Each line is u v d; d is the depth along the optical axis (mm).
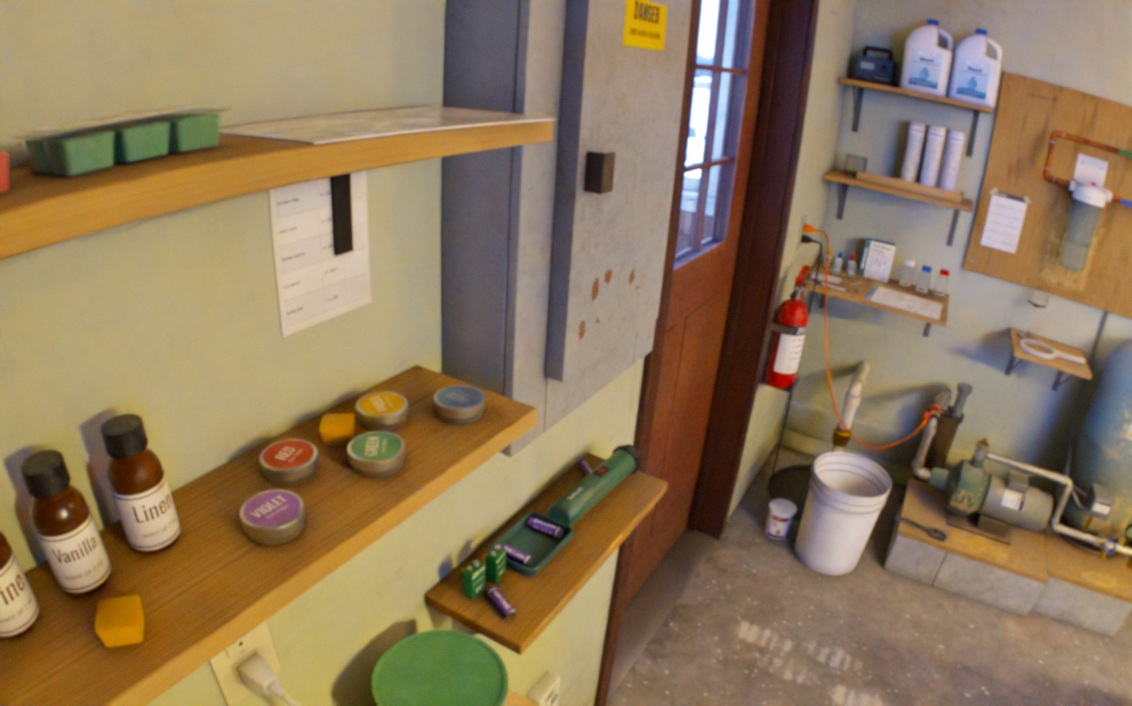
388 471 514
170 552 414
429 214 645
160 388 446
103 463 417
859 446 2880
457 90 595
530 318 679
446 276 684
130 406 427
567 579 873
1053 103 1954
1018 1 1892
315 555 429
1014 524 2129
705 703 1790
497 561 838
